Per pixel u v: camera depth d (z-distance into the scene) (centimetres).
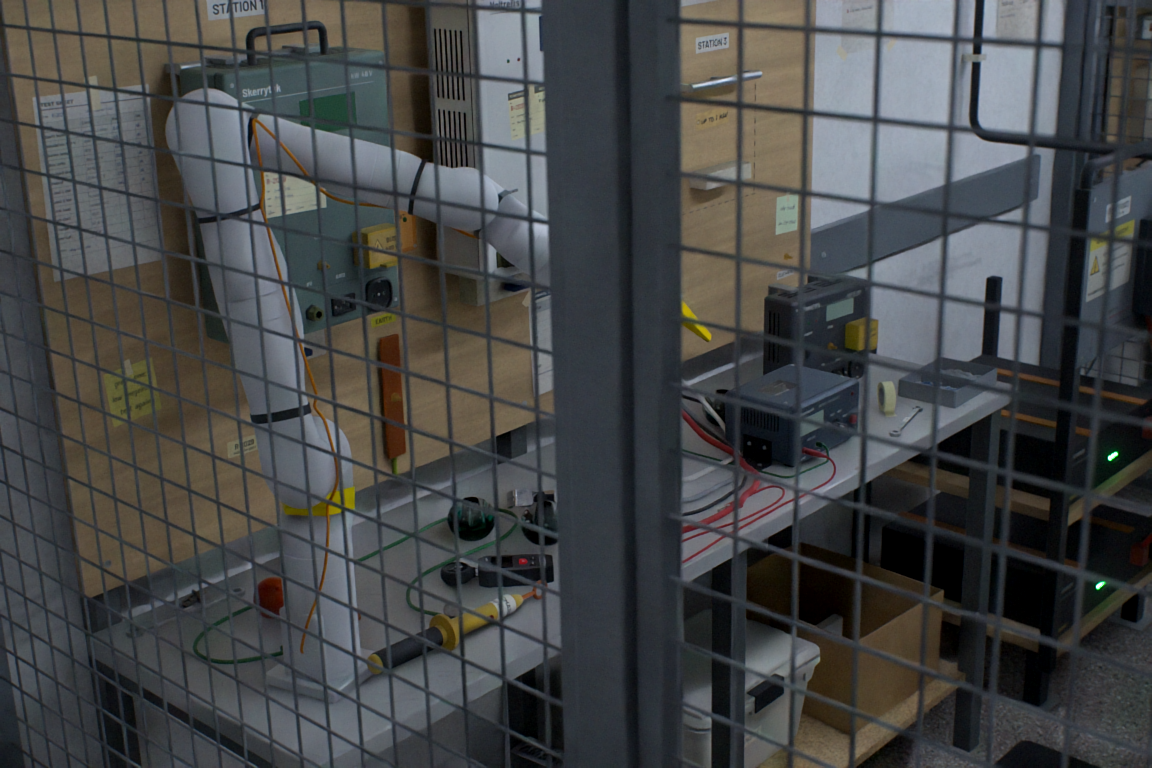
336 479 188.7
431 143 241.0
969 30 371.1
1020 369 369.4
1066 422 313.2
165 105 204.9
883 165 354.7
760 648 290.7
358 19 225.7
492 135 229.0
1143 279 319.6
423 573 228.5
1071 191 417.5
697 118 288.7
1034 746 324.5
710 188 289.0
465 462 272.2
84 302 202.0
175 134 175.0
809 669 288.9
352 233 213.9
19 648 213.8
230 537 227.5
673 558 113.3
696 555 232.6
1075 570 90.3
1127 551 356.2
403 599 221.9
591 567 115.6
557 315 113.0
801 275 98.8
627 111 103.6
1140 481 425.8
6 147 197.7
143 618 218.6
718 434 271.5
